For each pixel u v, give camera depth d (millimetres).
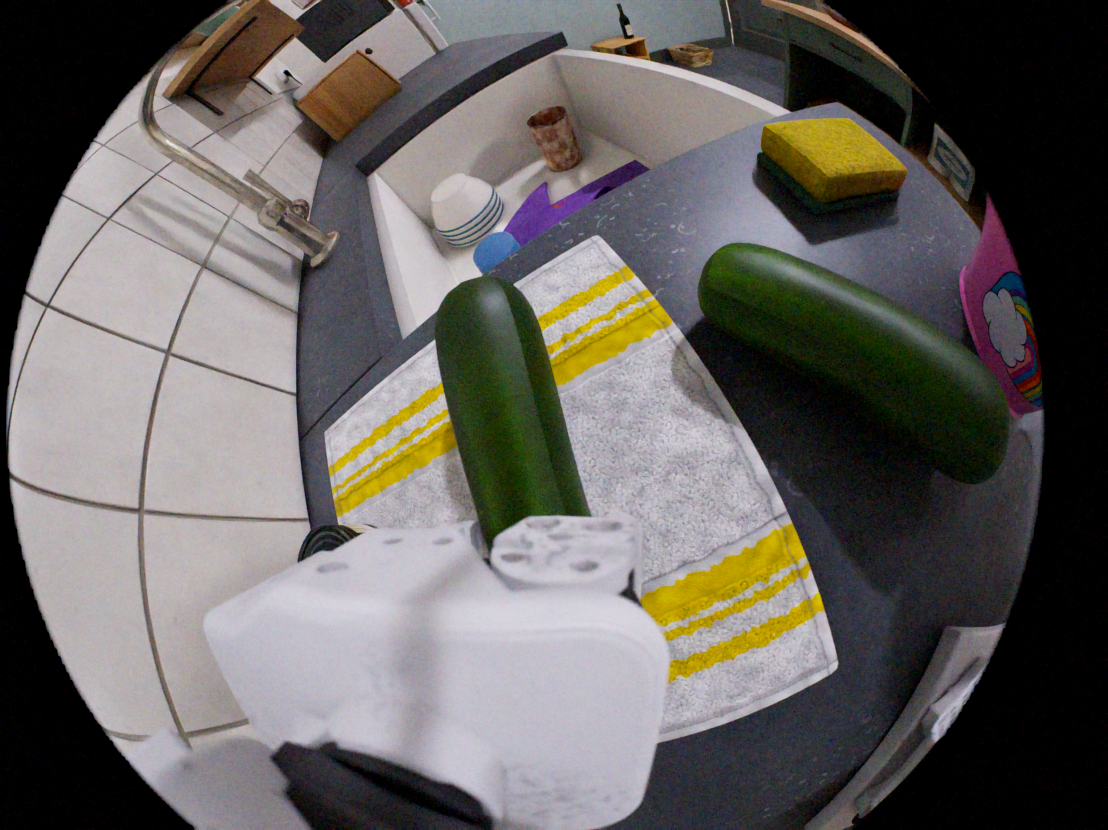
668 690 95
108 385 91
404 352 202
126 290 108
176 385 147
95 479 70
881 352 59
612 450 128
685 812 70
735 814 58
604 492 125
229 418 184
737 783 67
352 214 325
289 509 201
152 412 124
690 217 136
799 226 109
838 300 67
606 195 162
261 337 245
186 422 147
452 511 154
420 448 172
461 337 105
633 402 128
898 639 55
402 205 488
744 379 113
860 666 62
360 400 206
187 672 75
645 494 118
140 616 67
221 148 238
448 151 460
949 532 53
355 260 276
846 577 78
